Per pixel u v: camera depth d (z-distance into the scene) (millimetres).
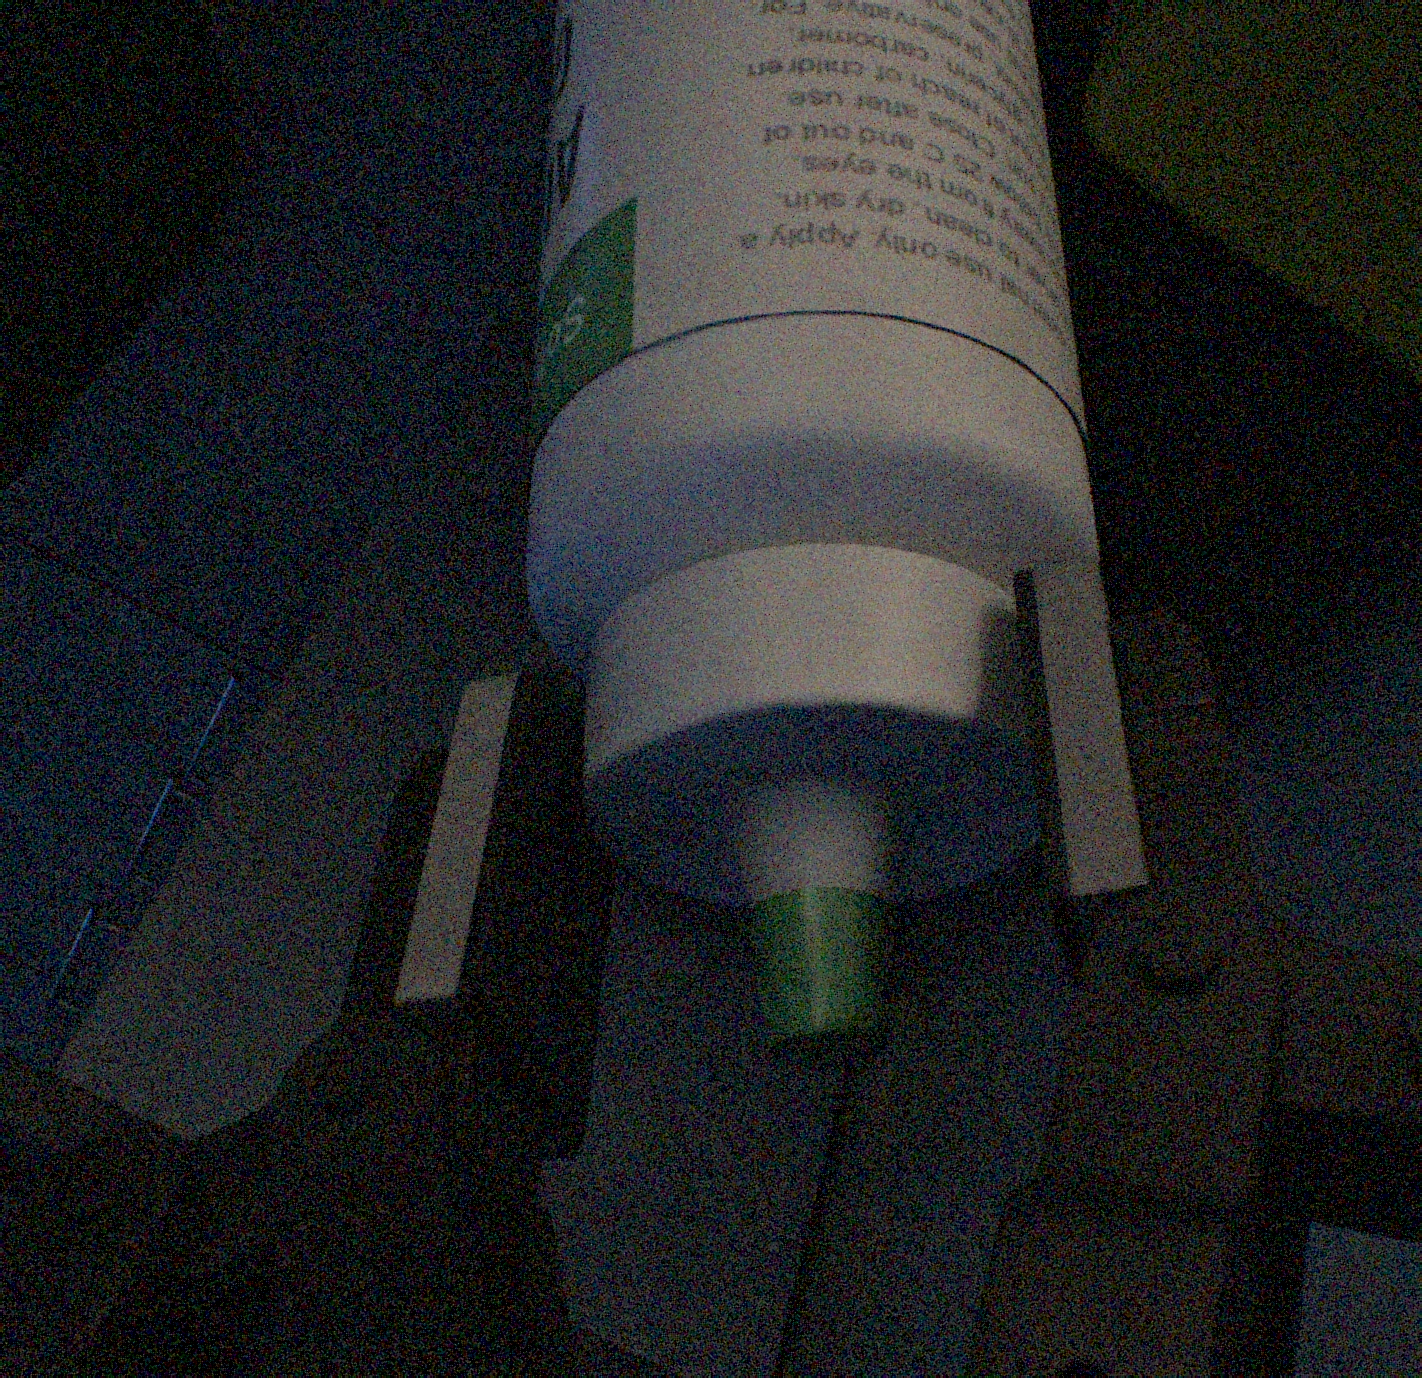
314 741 1400
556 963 148
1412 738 1003
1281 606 1016
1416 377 905
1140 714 138
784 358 150
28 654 2304
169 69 1537
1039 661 138
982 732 144
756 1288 1324
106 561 2133
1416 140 803
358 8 1530
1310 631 1172
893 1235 1272
